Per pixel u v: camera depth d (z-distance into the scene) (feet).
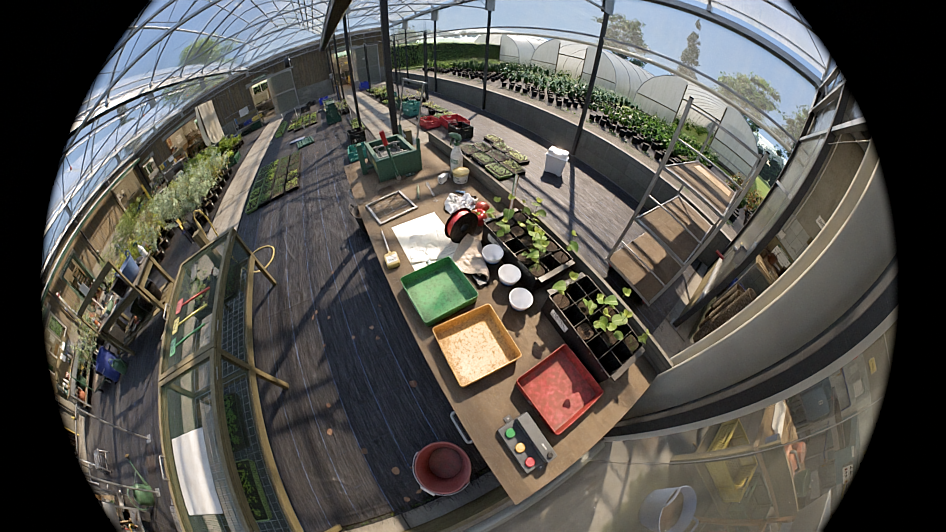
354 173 4.868
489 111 16.637
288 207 8.727
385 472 3.864
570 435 2.123
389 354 5.399
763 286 5.047
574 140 11.489
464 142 12.197
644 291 5.942
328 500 3.276
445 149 5.248
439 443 3.686
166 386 1.961
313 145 13.038
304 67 21.368
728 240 6.335
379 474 3.823
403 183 4.555
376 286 6.475
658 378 2.514
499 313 2.953
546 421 2.083
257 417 2.924
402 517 3.312
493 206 4.166
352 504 3.328
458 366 2.545
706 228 5.529
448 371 2.521
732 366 1.414
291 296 6.141
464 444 4.338
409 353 5.445
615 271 7.150
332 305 6.060
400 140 4.899
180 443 1.422
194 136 20.967
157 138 10.212
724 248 6.638
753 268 4.407
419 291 3.076
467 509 3.222
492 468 1.945
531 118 13.564
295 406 4.408
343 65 31.866
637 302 6.475
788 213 1.825
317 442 4.021
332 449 3.991
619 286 6.800
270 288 6.259
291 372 4.873
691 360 1.979
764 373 0.890
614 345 2.420
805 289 0.601
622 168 10.010
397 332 5.732
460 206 4.101
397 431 4.408
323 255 7.089
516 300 3.030
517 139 12.916
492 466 1.957
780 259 3.978
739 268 3.503
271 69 18.196
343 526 2.967
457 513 3.206
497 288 3.163
